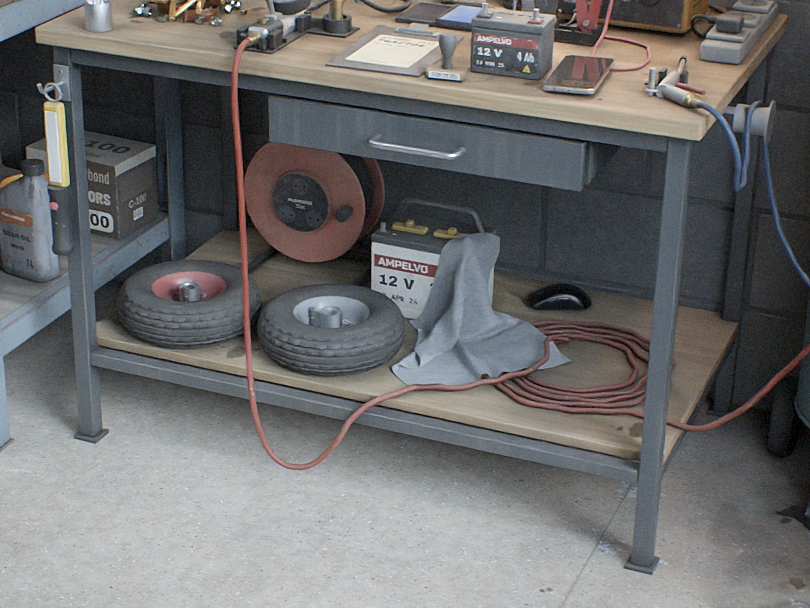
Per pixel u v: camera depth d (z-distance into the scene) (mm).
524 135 2625
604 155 2713
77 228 3020
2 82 3746
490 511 3003
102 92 3656
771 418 3118
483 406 2927
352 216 3285
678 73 2639
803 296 3230
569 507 3020
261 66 2729
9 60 3716
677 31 2868
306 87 2737
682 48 2826
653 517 2800
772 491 3081
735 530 2962
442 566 2846
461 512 2998
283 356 3010
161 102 3571
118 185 3447
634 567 2841
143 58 2808
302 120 2762
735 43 2754
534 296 3301
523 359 3063
